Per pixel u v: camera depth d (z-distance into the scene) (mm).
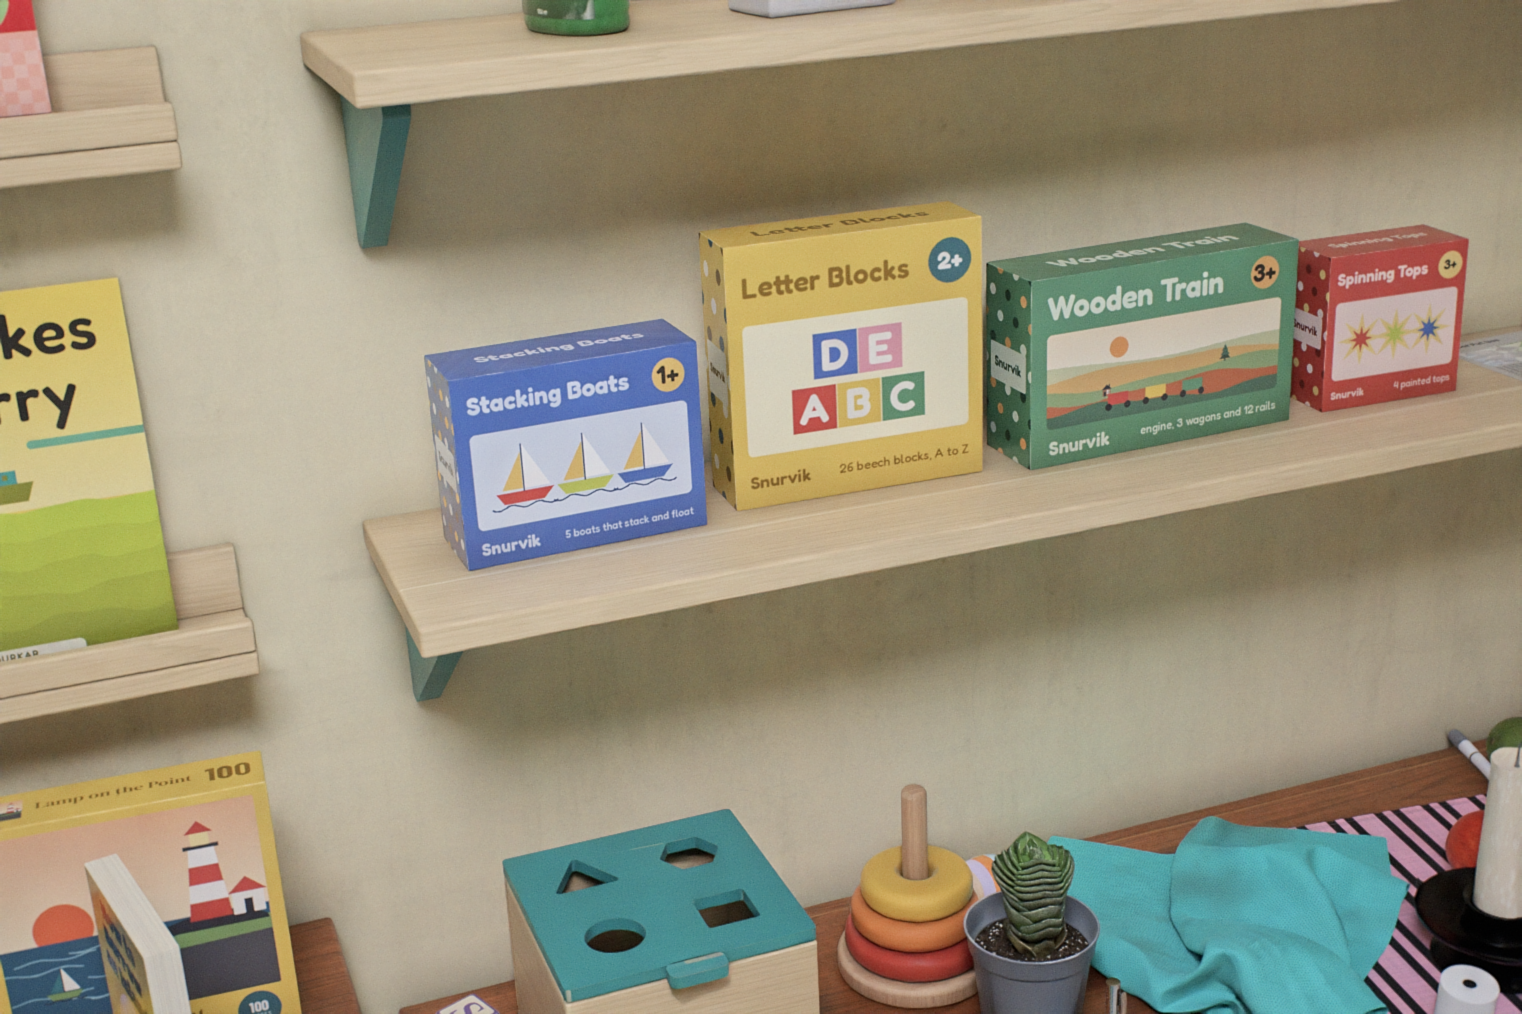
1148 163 1606
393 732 1534
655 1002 1388
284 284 1390
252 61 1333
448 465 1359
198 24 1313
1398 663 1885
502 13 1382
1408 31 1654
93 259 1339
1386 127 1678
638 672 1594
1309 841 1760
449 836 1581
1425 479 1821
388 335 1429
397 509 1475
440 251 1422
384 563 1387
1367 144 1676
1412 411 1586
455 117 1394
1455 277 1590
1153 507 1450
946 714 1716
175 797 1326
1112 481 1469
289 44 1338
